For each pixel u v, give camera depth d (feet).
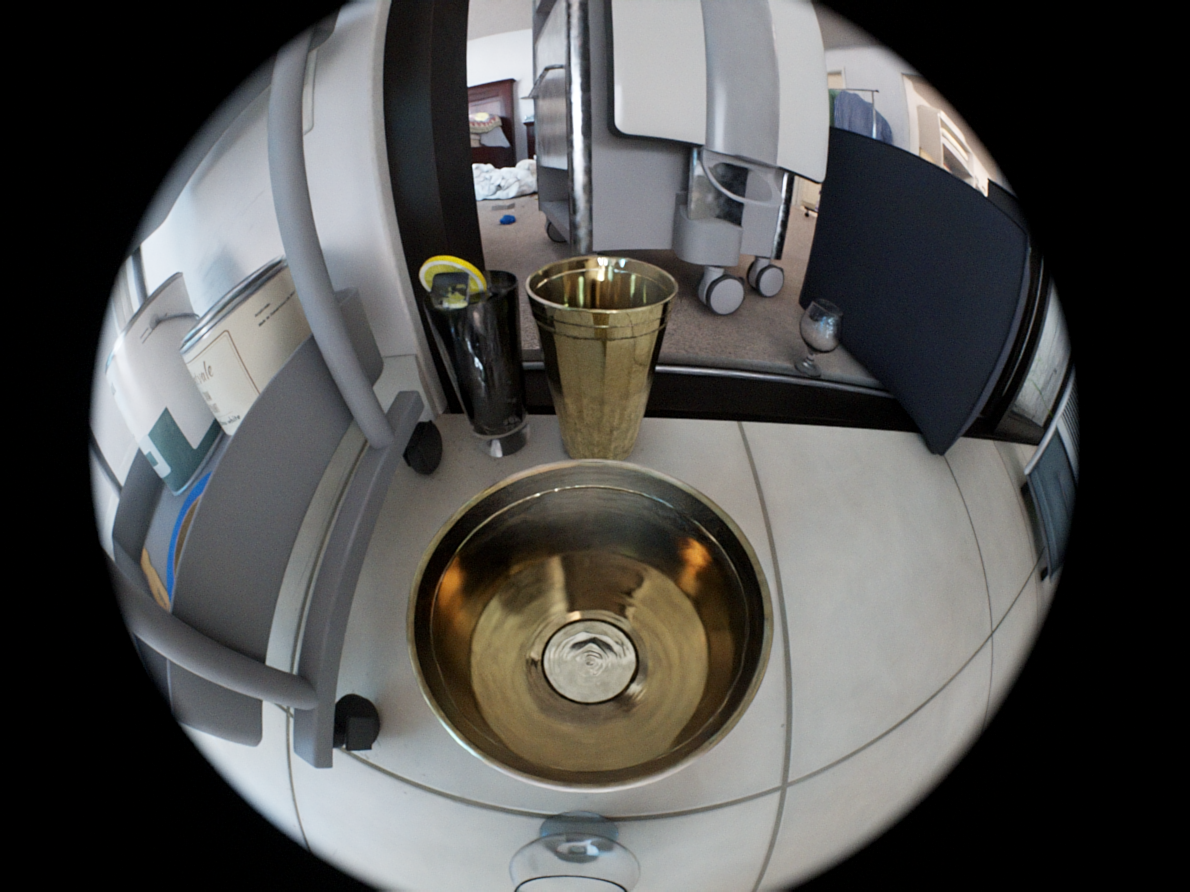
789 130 0.776
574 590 0.573
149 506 0.340
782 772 0.367
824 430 1.090
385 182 0.575
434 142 0.529
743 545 0.293
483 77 6.861
